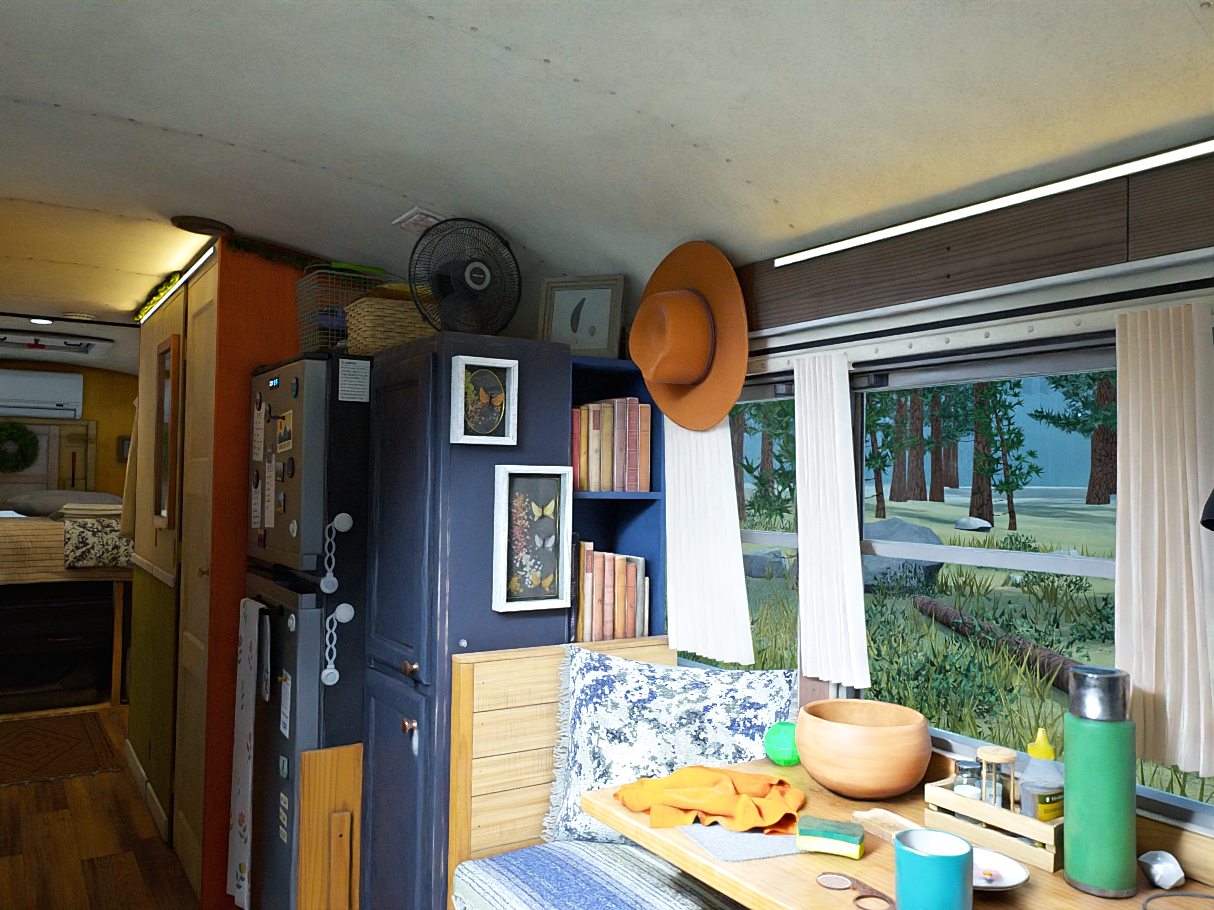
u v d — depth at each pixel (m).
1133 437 1.264
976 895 1.175
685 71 1.477
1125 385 1.278
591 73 1.533
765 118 1.554
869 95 1.422
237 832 2.420
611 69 1.510
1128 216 1.304
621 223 2.076
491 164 1.955
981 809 1.335
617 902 1.659
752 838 1.341
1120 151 1.311
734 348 1.902
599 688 1.950
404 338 2.425
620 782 1.889
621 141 1.743
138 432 4.174
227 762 2.699
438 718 1.915
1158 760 1.255
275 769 2.375
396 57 1.563
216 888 2.680
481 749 1.915
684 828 1.375
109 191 2.393
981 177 1.477
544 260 2.403
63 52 1.606
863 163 1.577
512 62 1.535
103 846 3.184
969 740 1.585
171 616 3.275
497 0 1.361
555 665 2.008
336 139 1.939
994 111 1.363
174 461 3.268
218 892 2.683
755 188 1.761
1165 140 1.263
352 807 2.275
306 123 1.872
